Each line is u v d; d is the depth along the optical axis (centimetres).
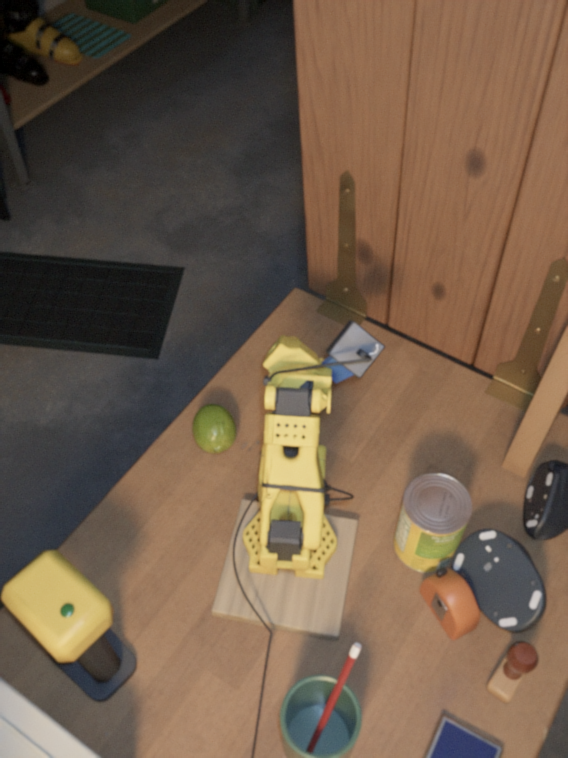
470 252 92.3
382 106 83.1
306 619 85.5
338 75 83.3
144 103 315.9
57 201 277.8
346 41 79.2
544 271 87.7
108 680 81.1
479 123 77.5
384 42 76.6
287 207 275.9
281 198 278.9
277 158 293.4
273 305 246.5
